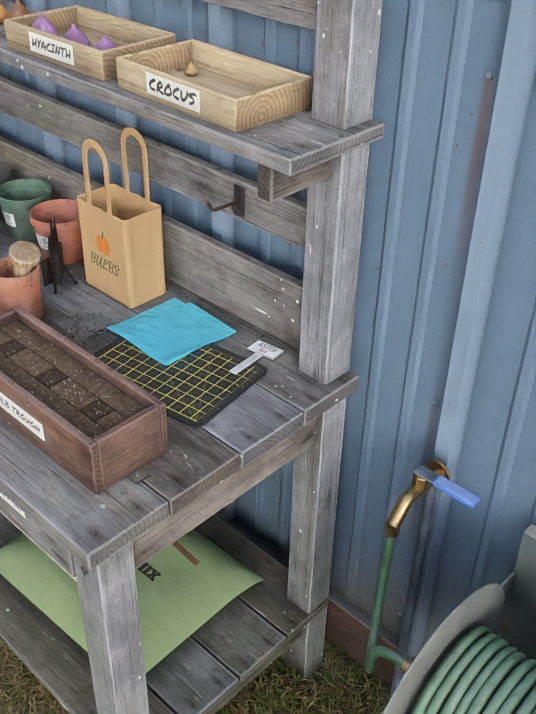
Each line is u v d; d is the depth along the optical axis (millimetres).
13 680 2098
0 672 2109
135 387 1415
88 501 1339
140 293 1801
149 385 1581
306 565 1898
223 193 1656
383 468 1818
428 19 1316
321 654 2130
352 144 1310
